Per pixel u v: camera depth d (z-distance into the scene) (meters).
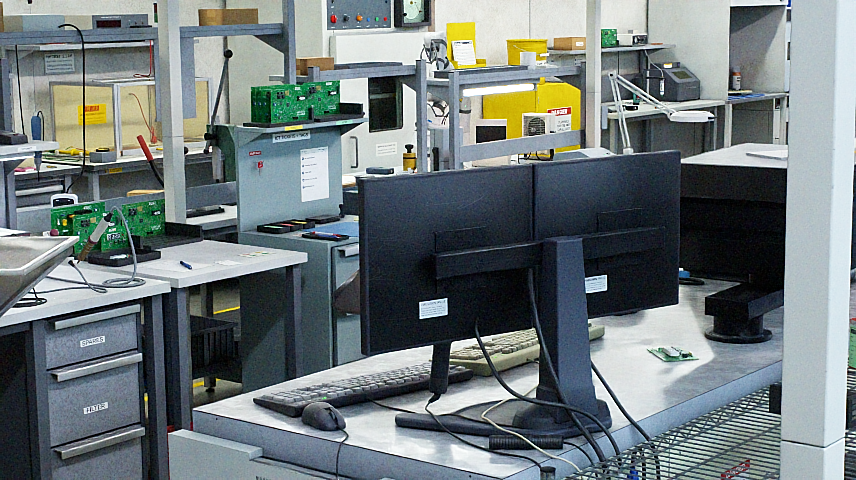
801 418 1.737
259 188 5.586
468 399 3.111
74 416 4.550
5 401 4.565
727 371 3.313
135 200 5.641
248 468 2.925
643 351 3.505
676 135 12.957
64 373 4.463
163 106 5.611
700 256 3.681
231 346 6.279
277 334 5.484
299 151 5.733
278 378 5.510
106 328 4.615
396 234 2.705
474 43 10.652
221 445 2.969
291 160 5.704
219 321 6.327
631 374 3.297
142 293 4.621
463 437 2.846
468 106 7.962
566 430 2.820
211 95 8.735
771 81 12.874
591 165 2.964
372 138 9.522
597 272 2.977
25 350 4.472
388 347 2.750
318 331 5.358
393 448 2.783
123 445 4.708
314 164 5.803
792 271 1.720
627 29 12.201
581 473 2.626
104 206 5.347
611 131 10.910
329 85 5.795
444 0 10.357
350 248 5.295
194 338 6.114
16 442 4.558
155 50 5.696
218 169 6.488
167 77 5.578
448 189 2.768
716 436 3.137
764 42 12.867
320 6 9.153
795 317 1.725
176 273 4.845
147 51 9.226
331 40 9.208
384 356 3.488
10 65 8.414
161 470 4.785
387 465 2.761
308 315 5.377
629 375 3.289
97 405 4.614
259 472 2.908
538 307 2.937
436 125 7.483
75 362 4.535
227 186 5.998
